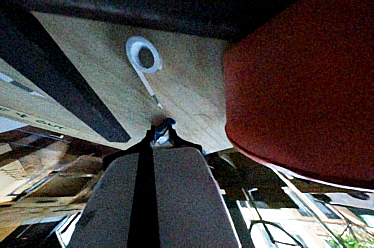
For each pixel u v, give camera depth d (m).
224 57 0.053
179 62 0.100
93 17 0.070
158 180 0.060
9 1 0.062
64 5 0.060
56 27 0.078
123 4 0.058
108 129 0.167
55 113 0.160
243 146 0.090
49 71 0.088
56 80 0.095
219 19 0.063
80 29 0.079
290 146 0.051
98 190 0.051
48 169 2.516
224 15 0.061
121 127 0.188
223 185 1.336
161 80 0.115
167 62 0.100
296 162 0.056
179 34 0.082
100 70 0.106
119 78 0.113
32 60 0.081
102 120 0.147
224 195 2.175
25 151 1.483
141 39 0.076
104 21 0.074
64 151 1.496
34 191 1.031
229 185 1.290
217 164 1.659
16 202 0.843
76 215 1.127
